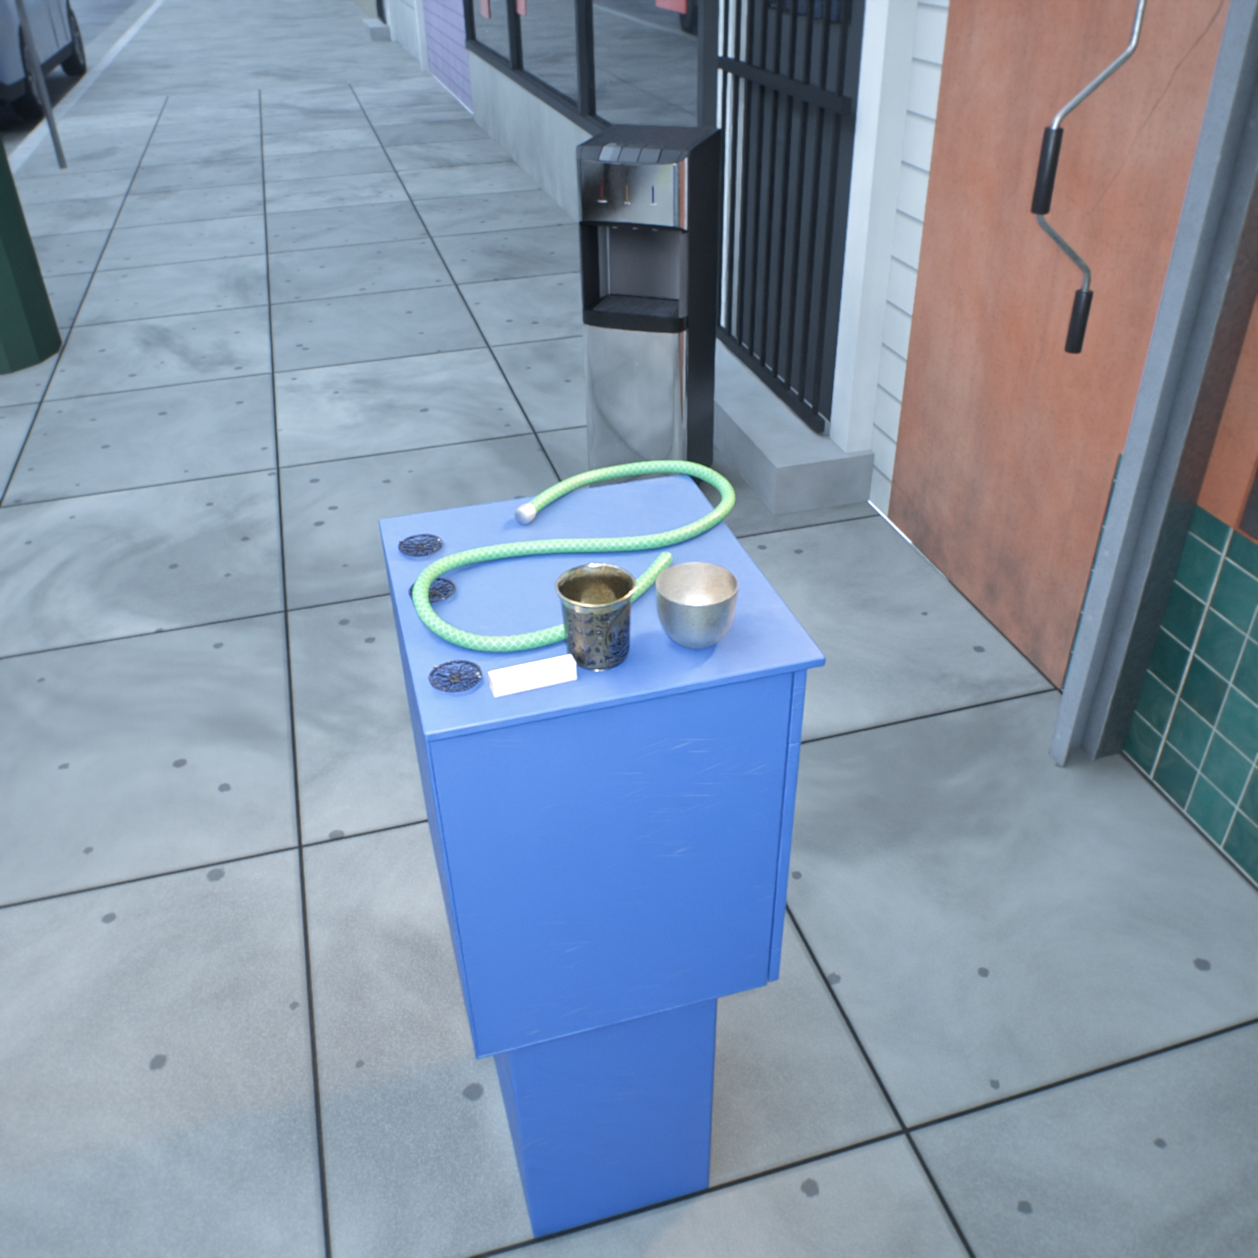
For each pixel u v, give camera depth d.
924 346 2.970
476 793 1.056
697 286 3.133
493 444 3.839
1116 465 2.307
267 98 10.451
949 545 3.026
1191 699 2.205
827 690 2.655
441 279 5.451
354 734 2.547
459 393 4.227
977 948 2.009
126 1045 1.865
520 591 1.181
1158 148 2.029
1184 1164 1.657
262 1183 1.661
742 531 3.302
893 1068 1.809
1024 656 2.857
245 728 2.571
